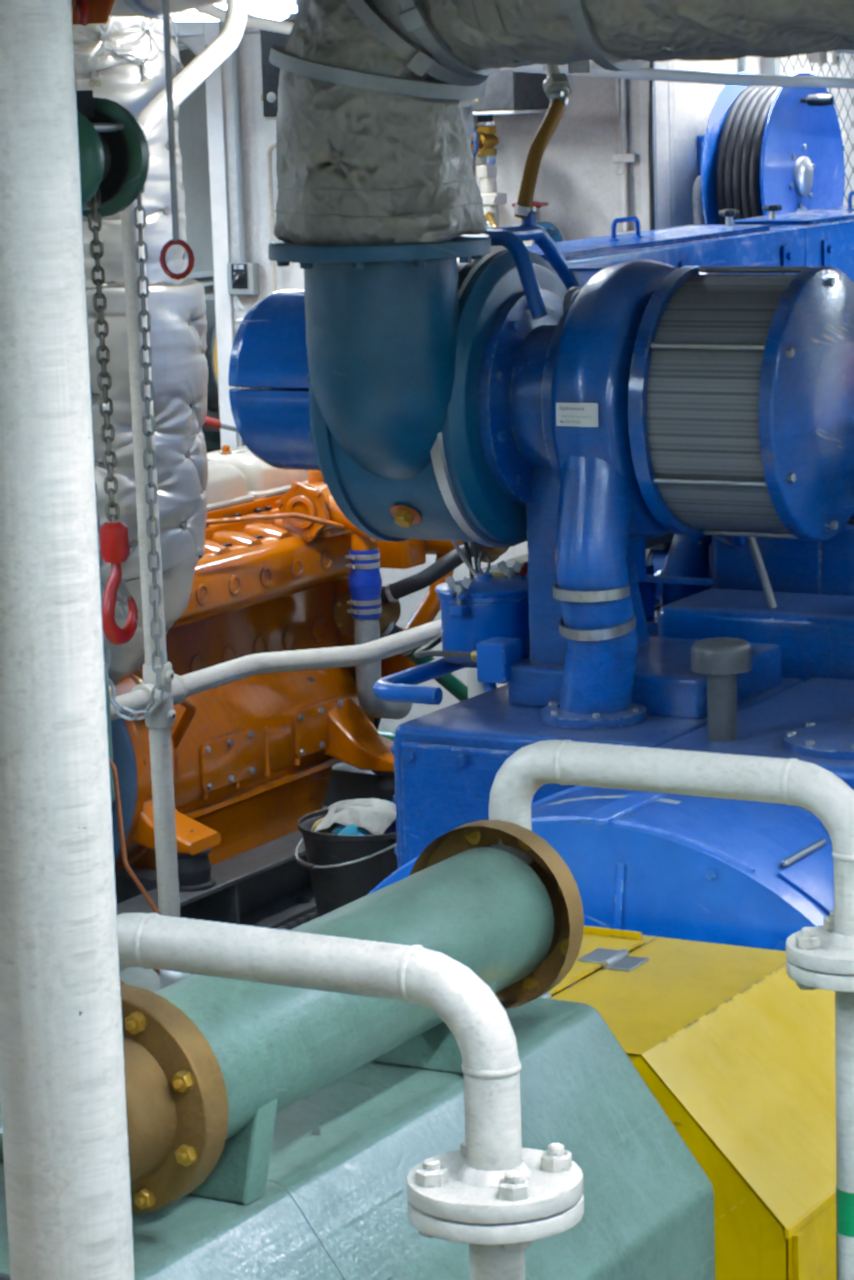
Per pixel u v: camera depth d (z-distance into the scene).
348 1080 3.426
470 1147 2.689
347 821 6.937
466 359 4.861
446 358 4.829
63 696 2.208
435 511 4.971
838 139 8.294
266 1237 3.048
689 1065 3.834
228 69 8.545
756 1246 3.750
